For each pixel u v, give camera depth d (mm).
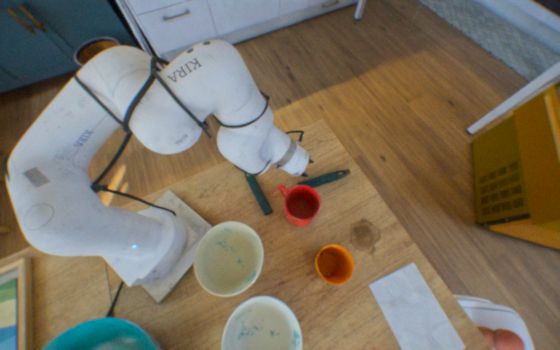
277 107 1641
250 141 351
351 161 607
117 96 241
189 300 467
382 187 1370
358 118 1596
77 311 459
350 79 1761
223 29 1736
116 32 1576
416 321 450
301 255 504
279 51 1903
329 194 567
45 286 479
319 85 1734
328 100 1669
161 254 423
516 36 1972
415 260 499
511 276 1157
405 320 451
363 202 557
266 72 1796
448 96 1683
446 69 1807
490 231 1255
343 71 1799
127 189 1367
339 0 2082
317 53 1892
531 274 1161
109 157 1464
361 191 570
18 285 473
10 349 425
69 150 300
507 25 2035
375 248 510
